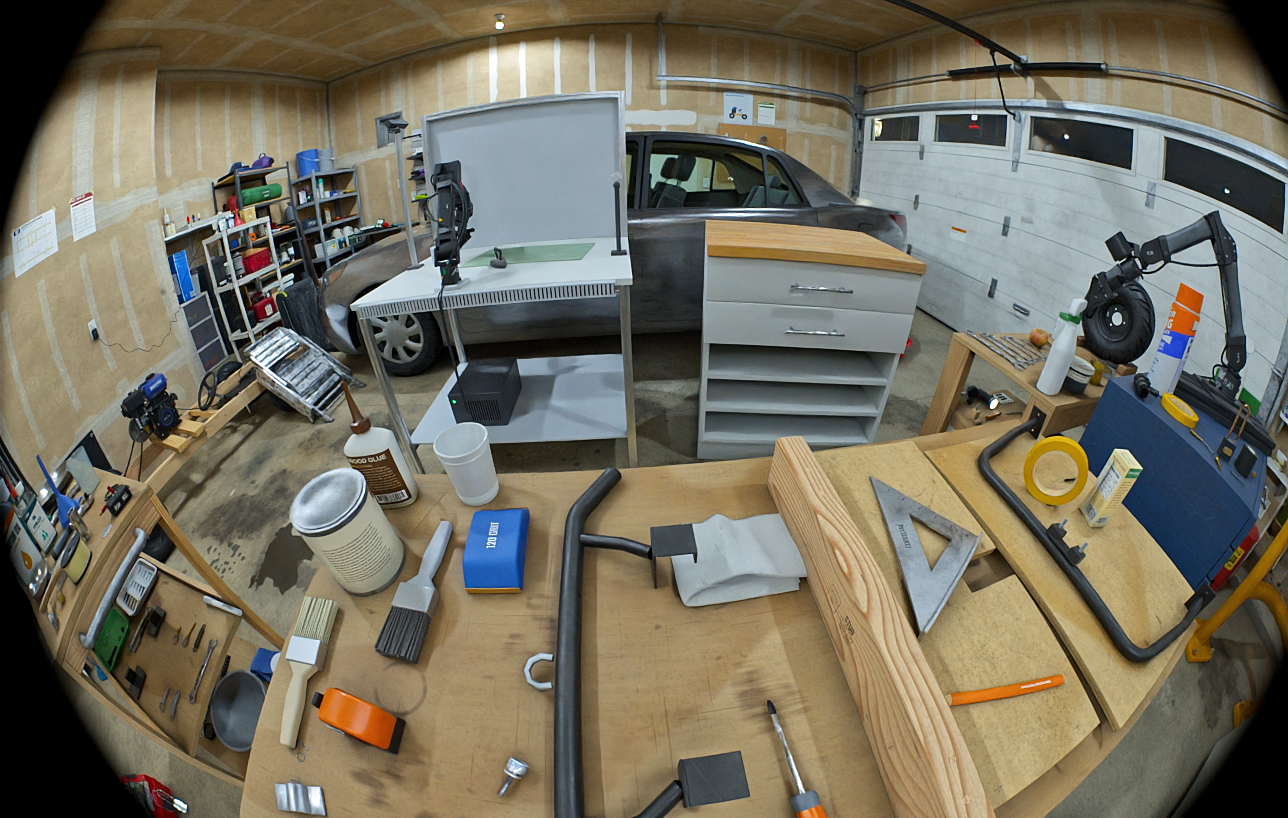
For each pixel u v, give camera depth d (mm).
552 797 206
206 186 1714
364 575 348
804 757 237
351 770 174
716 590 399
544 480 563
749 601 394
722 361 1570
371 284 1991
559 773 215
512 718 270
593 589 409
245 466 1451
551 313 2265
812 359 1591
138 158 716
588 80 3732
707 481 566
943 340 2926
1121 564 287
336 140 3471
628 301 1214
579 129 1575
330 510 329
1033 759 144
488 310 2201
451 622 352
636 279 2210
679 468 591
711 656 339
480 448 475
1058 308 1953
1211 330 736
